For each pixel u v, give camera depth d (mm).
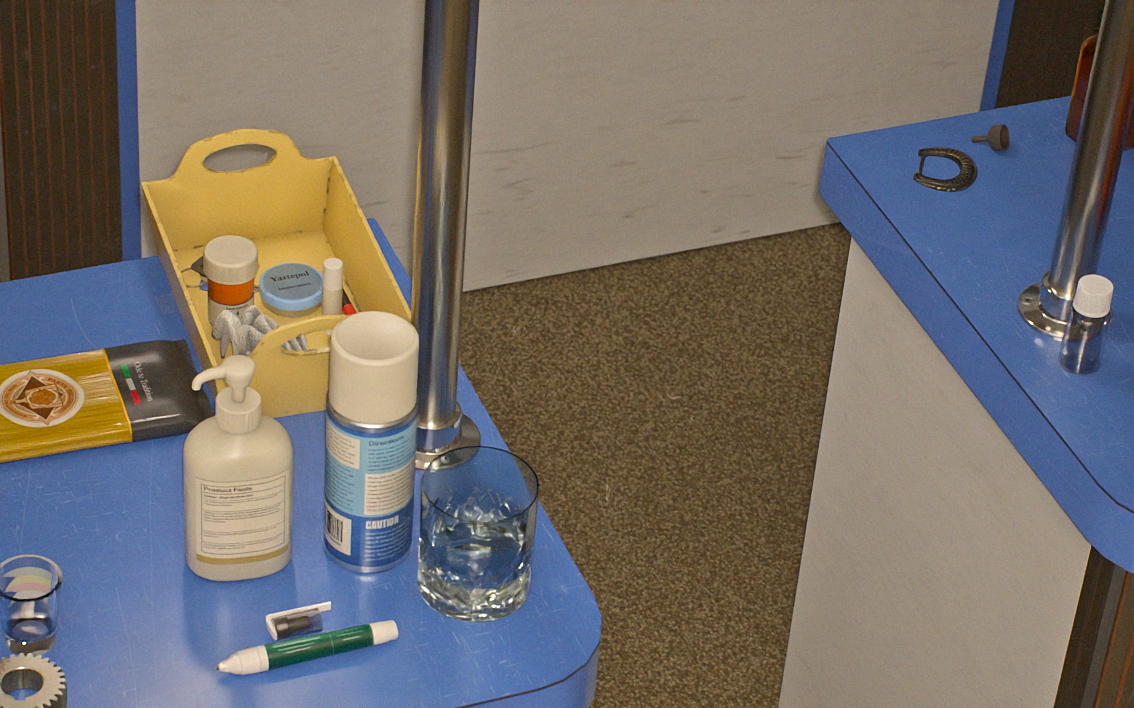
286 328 2292
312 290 2456
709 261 4125
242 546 2191
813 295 4081
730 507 3730
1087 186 2439
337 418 2153
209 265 2393
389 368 2117
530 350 3947
